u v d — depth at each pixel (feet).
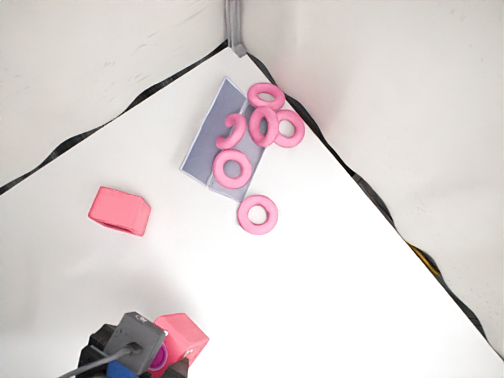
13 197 2.337
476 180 1.471
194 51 2.462
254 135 2.368
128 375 1.147
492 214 1.483
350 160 2.308
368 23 1.474
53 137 2.327
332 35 1.734
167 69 2.460
